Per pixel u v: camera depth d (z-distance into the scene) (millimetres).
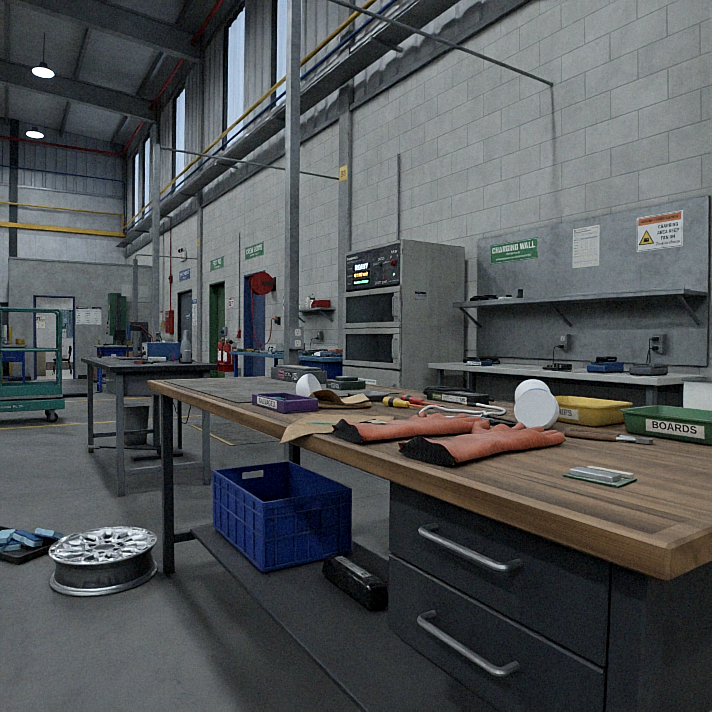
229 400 1759
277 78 8505
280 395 1709
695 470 852
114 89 14046
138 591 2361
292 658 1879
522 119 4344
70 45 12383
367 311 5343
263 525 2087
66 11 10018
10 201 16863
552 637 719
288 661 1860
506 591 787
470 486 779
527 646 754
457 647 814
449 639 831
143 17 10762
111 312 13986
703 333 3194
